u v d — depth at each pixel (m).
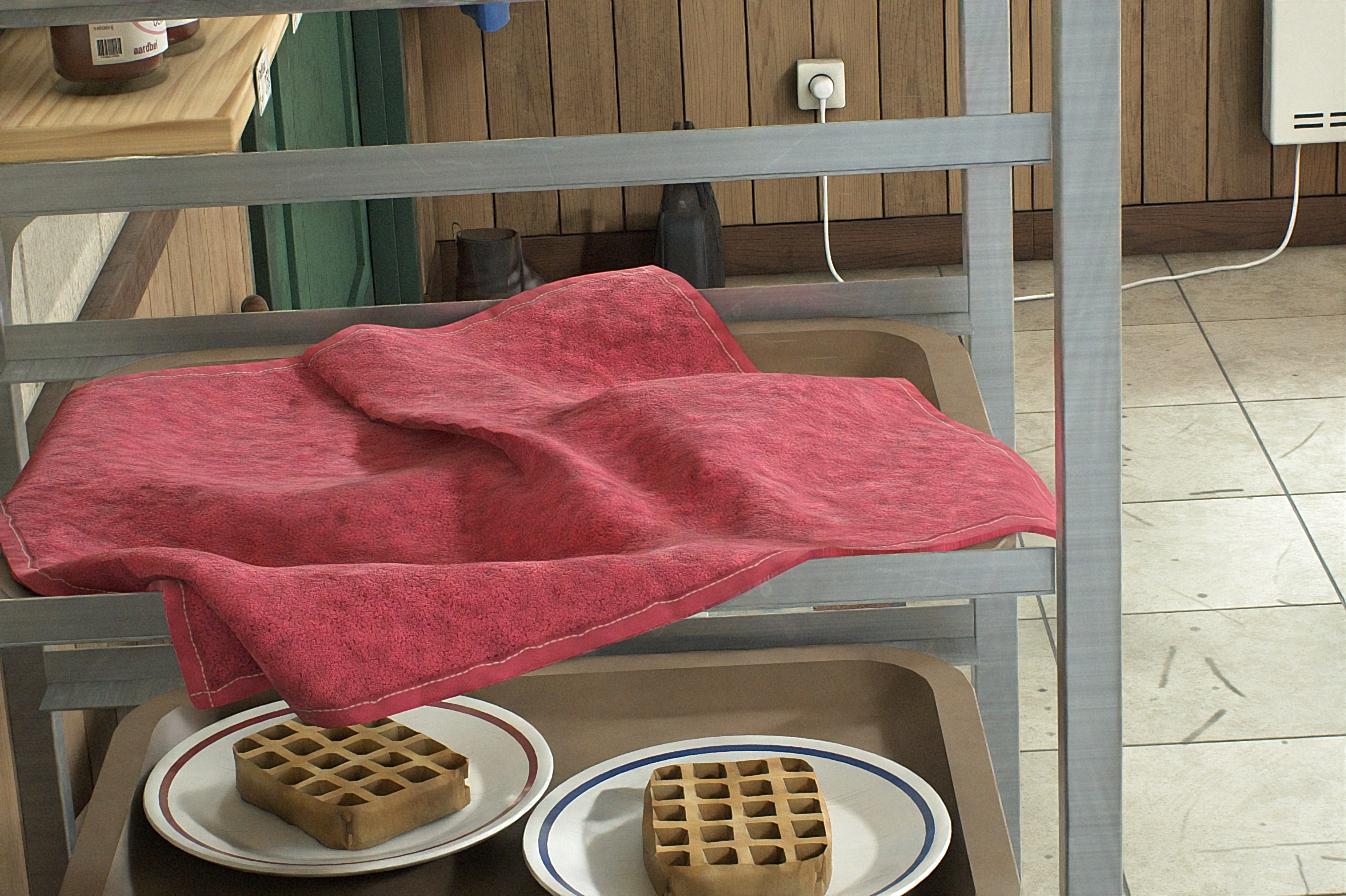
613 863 1.613
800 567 1.403
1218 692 4.167
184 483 1.549
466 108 5.794
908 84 5.790
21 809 1.866
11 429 1.786
